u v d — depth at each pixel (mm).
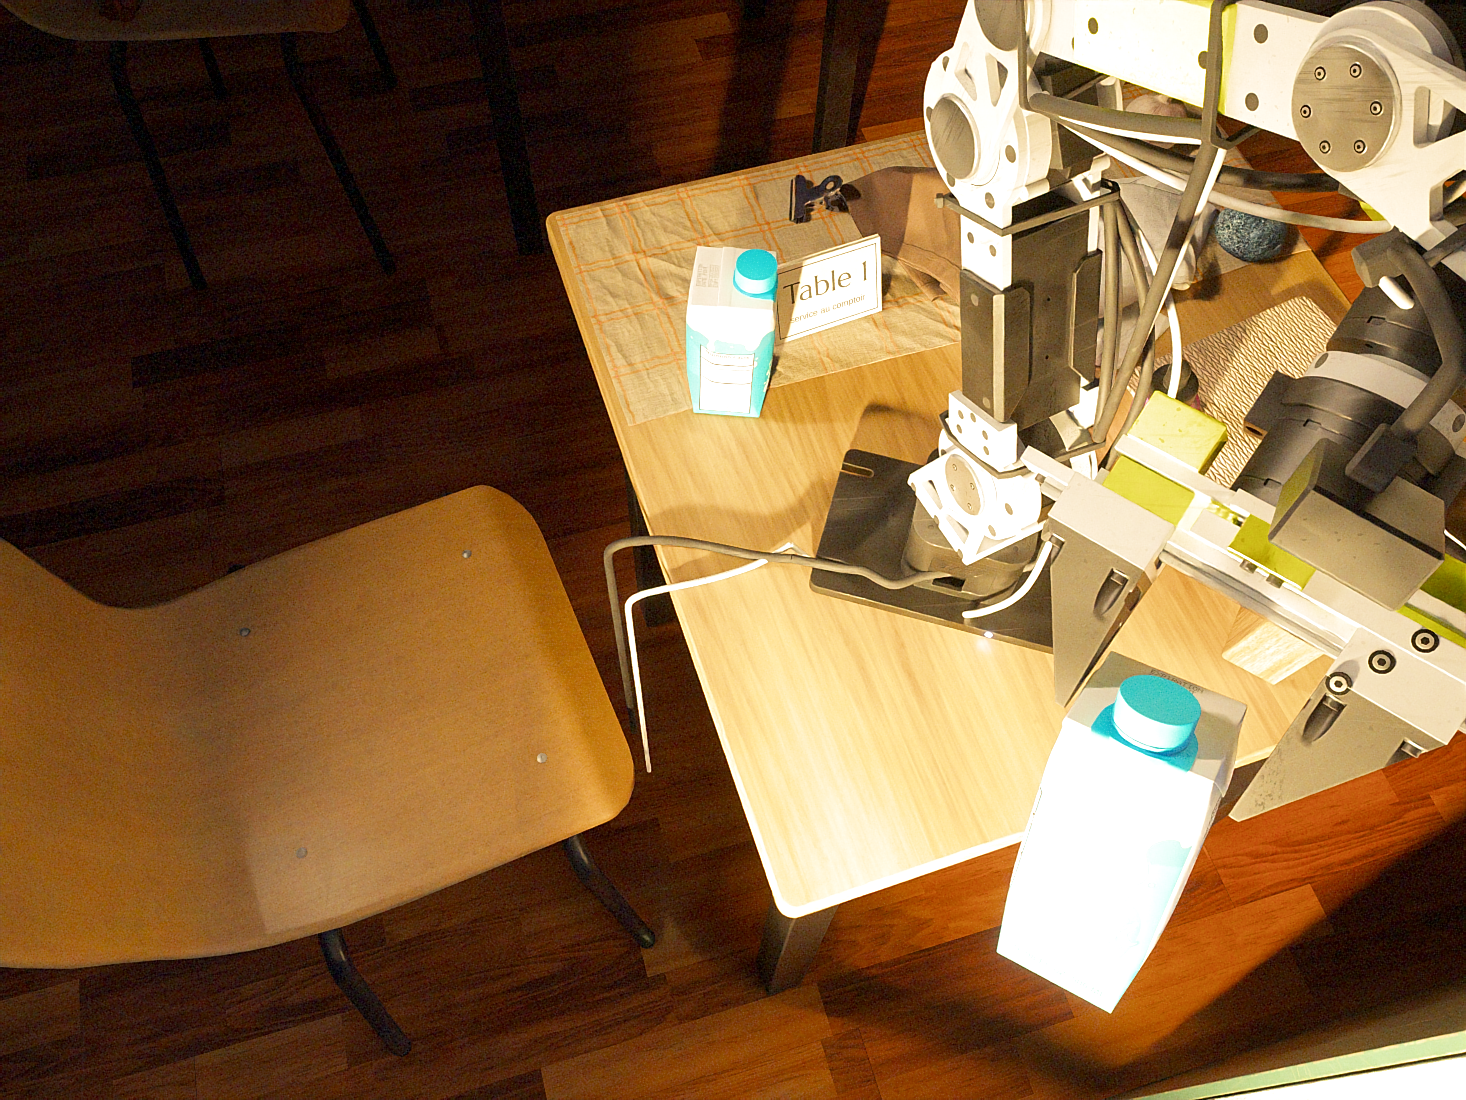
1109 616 446
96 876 921
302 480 1768
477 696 1129
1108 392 682
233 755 1095
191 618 1161
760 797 790
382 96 2176
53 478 1760
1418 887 1510
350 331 1908
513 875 1491
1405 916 1491
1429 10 356
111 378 1852
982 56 543
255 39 2244
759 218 1044
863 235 1029
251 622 1161
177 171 2072
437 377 1867
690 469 916
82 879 903
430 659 1146
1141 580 443
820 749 807
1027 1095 1381
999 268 616
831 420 941
